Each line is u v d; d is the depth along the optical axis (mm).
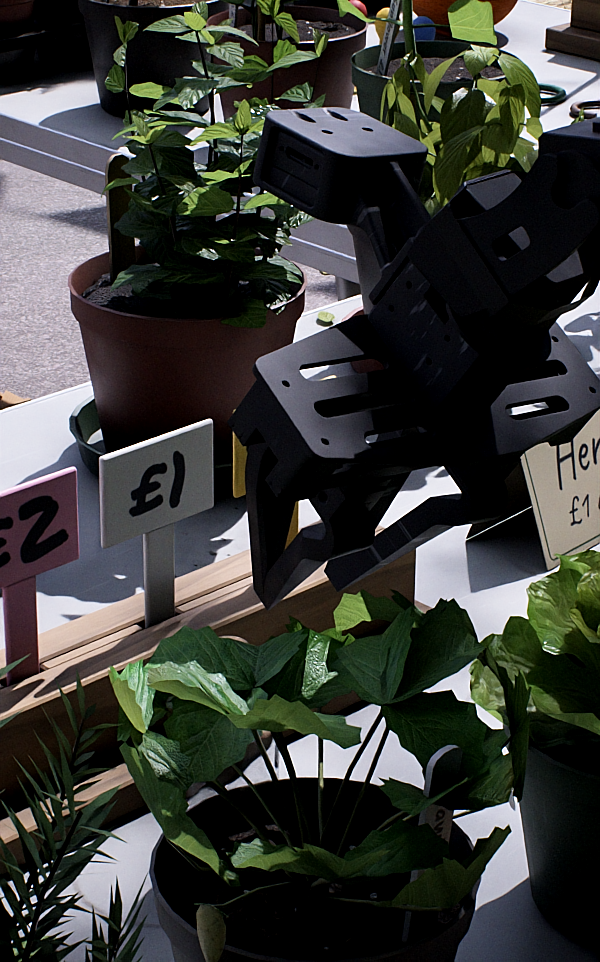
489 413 776
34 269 3705
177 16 1192
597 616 855
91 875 908
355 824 813
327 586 1028
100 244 3826
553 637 846
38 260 3746
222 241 1168
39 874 666
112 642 971
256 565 820
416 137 1306
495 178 741
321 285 3652
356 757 752
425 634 762
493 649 878
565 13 2336
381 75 1678
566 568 873
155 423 1227
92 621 985
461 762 734
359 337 767
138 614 992
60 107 1973
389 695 751
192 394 1215
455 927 740
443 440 754
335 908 760
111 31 1899
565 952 866
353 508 764
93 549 1178
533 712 864
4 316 3501
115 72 1215
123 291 1262
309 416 727
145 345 1202
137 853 923
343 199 770
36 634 939
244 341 1204
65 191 4098
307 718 672
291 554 787
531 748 836
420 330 759
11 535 912
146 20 1882
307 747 1000
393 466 757
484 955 863
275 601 821
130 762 707
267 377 730
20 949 640
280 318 1216
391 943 744
